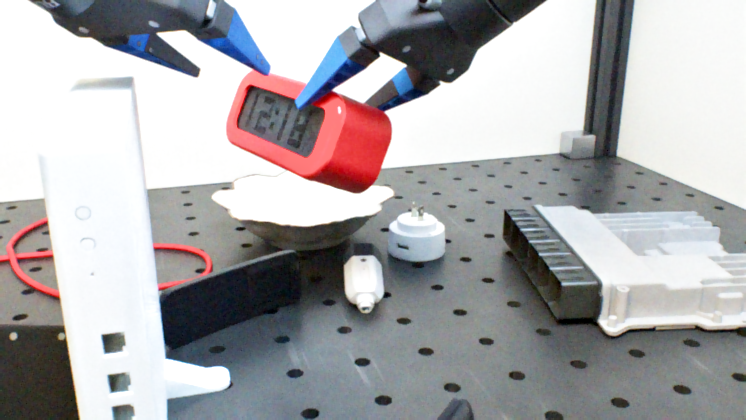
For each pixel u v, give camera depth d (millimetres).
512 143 1085
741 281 609
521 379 531
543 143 1102
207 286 568
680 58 950
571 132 1096
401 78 544
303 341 571
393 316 611
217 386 505
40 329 434
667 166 995
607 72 1049
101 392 345
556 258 626
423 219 730
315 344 567
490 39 477
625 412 482
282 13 922
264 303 614
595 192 932
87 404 345
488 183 969
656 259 638
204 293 567
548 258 626
